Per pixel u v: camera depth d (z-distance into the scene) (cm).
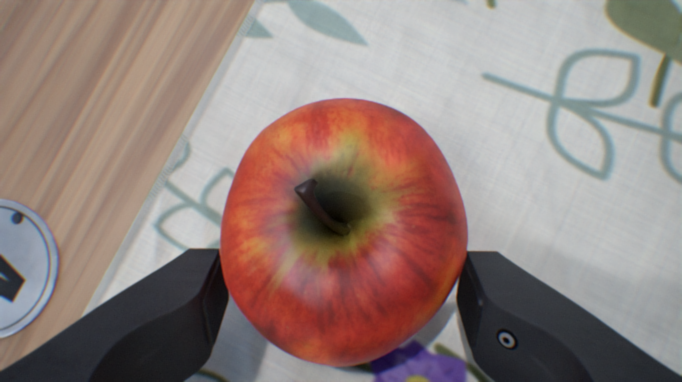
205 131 16.7
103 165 16.9
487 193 16.1
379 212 10.5
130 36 17.4
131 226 16.4
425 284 10.5
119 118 17.1
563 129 16.3
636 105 16.4
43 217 16.7
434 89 16.7
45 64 17.4
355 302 10.1
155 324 10.4
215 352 15.8
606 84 16.5
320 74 16.9
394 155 10.4
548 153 16.2
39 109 17.2
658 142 16.2
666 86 16.4
